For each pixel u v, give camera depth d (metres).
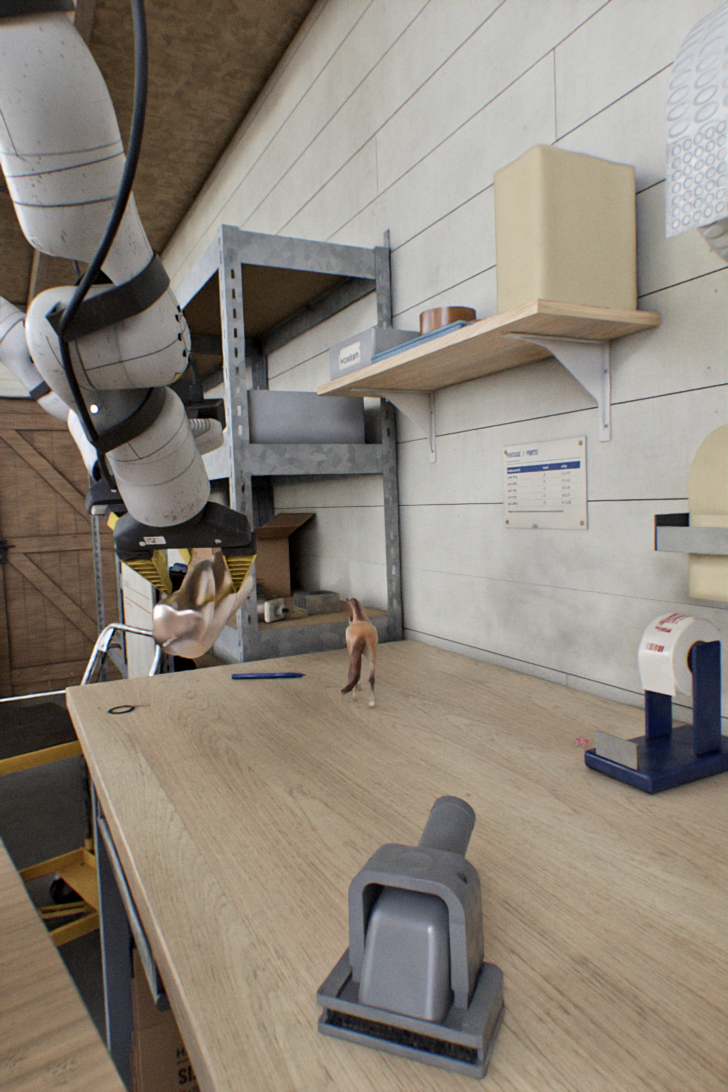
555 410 1.189
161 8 1.906
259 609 1.656
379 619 1.661
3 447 4.630
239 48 2.085
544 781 0.807
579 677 1.179
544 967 0.490
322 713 1.099
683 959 0.492
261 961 0.508
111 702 1.208
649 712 0.865
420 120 1.494
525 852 0.648
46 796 3.088
